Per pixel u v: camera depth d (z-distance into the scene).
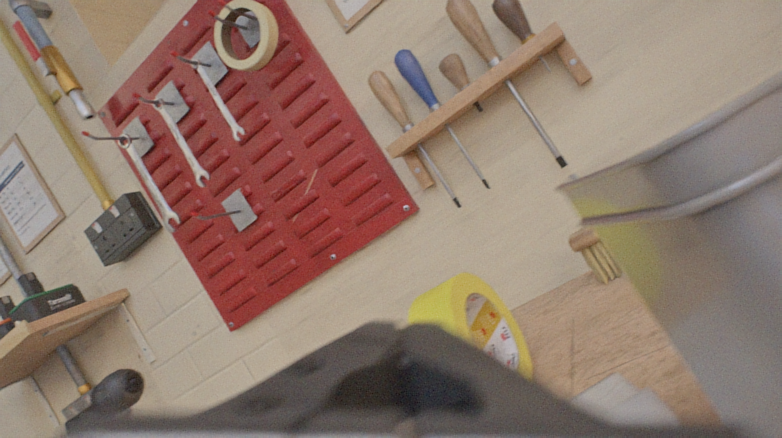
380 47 0.775
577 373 0.440
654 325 0.439
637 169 0.162
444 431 0.063
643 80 0.651
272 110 0.848
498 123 0.728
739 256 0.149
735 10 0.604
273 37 0.768
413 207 0.782
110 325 1.113
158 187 0.964
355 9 0.772
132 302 1.075
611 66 0.662
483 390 0.093
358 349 0.113
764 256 0.145
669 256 0.181
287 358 0.945
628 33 0.648
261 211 0.889
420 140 0.726
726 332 0.176
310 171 0.840
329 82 0.800
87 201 1.074
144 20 1.152
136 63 0.960
